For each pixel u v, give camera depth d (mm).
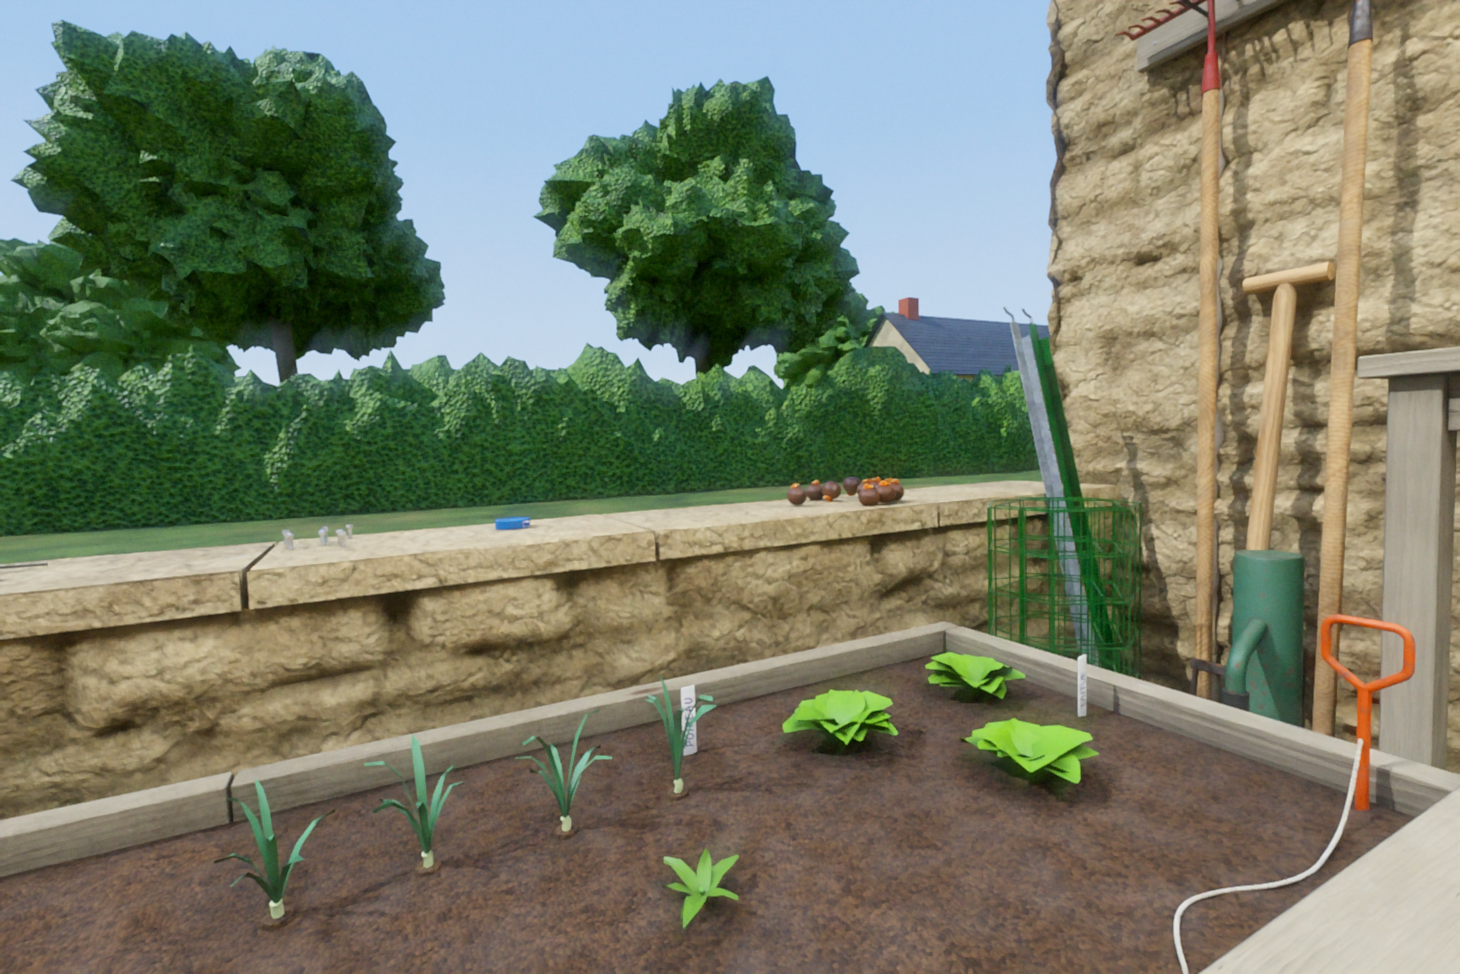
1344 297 1088
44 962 502
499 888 562
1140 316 1506
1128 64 1496
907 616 1296
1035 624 1446
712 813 664
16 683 704
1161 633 1527
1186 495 1449
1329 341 1209
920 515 1267
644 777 742
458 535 1049
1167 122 1450
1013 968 462
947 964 466
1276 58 1264
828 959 477
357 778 734
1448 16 1064
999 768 737
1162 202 1454
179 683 760
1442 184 1084
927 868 573
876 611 1261
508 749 809
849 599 1231
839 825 640
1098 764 733
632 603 1028
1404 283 1126
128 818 644
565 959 482
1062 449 1476
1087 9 1585
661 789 719
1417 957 379
